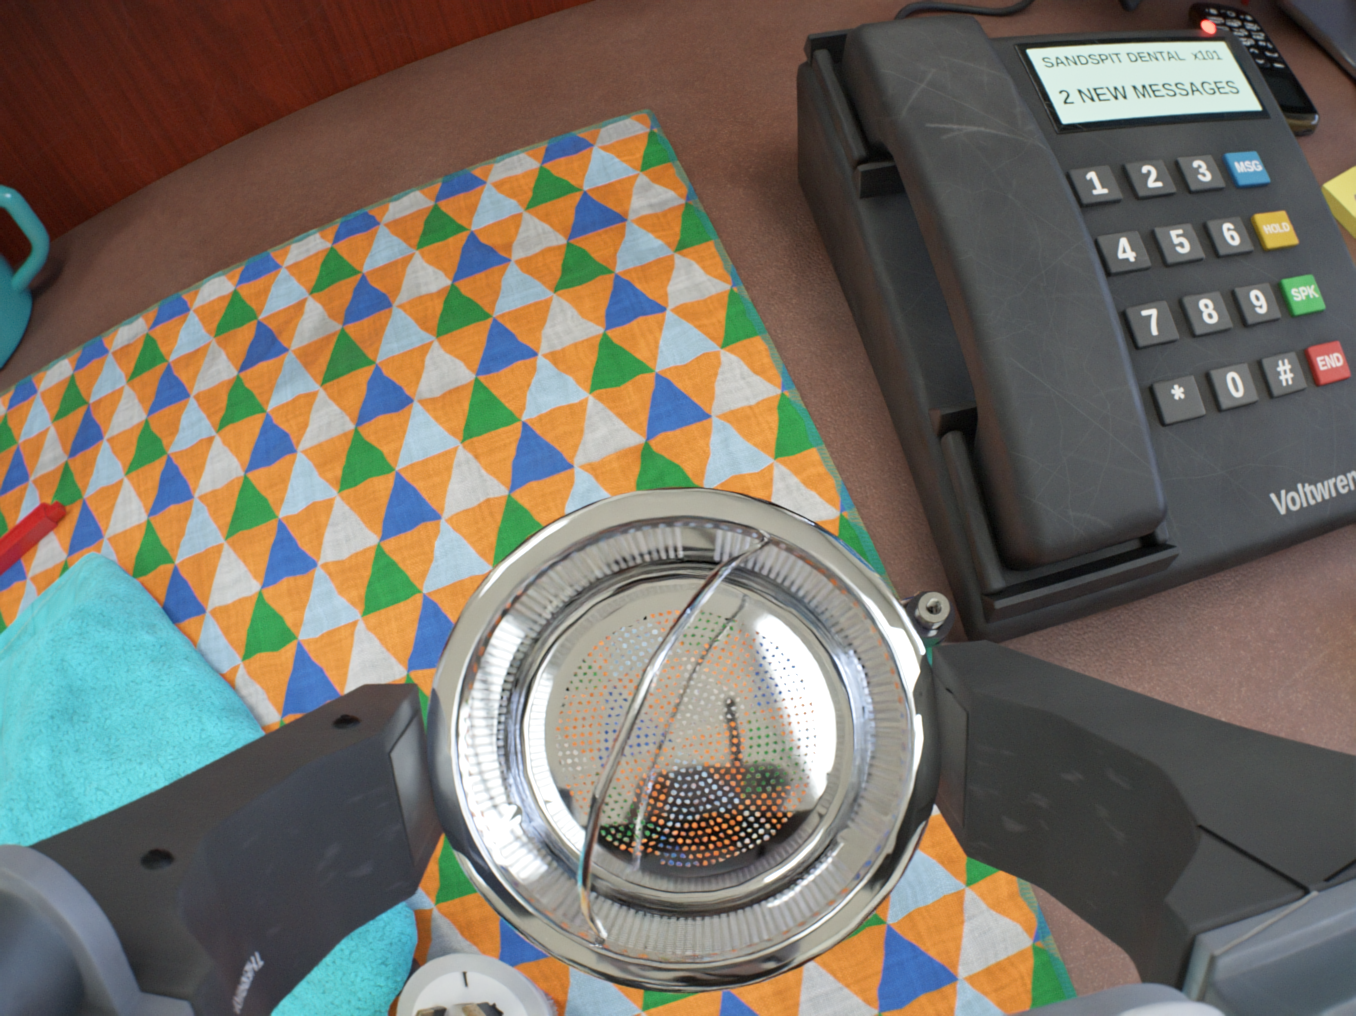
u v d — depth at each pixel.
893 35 0.257
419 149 0.394
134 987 0.053
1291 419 0.263
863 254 0.281
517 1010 0.185
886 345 0.282
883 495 0.298
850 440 0.307
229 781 0.094
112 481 0.326
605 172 0.372
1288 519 0.256
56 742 0.215
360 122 0.410
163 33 0.347
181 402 0.340
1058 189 0.237
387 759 0.113
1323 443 0.261
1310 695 0.252
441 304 0.348
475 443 0.318
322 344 0.345
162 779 0.224
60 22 0.309
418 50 0.428
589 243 0.355
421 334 0.342
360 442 0.322
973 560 0.254
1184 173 0.279
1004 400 0.230
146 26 0.339
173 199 0.404
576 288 0.345
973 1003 0.224
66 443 0.338
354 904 0.105
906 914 0.238
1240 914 0.058
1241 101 0.288
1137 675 0.263
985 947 0.231
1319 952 0.053
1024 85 0.290
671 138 0.380
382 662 0.284
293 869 0.095
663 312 0.336
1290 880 0.060
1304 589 0.269
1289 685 0.255
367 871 0.108
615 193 0.366
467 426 0.321
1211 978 0.054
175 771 0.228
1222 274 0.274
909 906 0.239
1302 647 0.260
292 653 0.287
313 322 0.351
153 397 0.343
